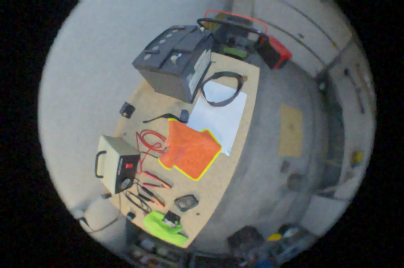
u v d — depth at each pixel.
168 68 0.202
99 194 0.157
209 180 0.276
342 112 0.652
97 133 0.221
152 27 0.295
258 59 1.590
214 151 0.305
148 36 0.310
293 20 0.784
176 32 0.242
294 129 1.136
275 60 1.284
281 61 1.285
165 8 0.270
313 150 0.987
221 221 0.738
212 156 0.301
